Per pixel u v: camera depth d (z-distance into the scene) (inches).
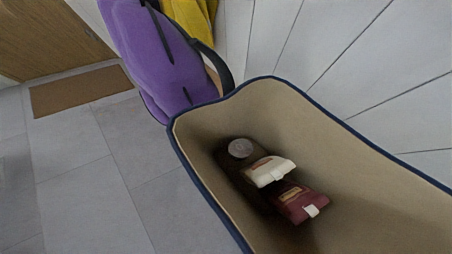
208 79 9.54
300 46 9.66
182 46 6.50
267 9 9.78
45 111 41.11
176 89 7.46
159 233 27.16
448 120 6.45
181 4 11.80
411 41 5.81
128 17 5.37
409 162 9.02
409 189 5.79
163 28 5.84
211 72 24.93
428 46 5.56
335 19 7.26
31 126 38.81
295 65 10.98
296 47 9.94
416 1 5.13
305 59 9.99
